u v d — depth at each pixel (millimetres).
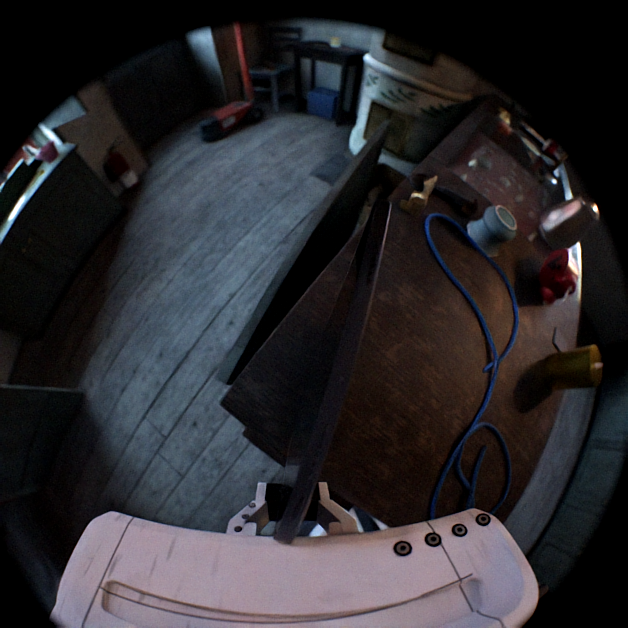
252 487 1194
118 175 1233
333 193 489
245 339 457
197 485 1200
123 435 1238
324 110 1391
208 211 1376
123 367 1281
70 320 1332
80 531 1163
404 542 82
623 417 667
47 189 695
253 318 461
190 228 1365
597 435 932
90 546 68
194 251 1344
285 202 1365
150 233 1376
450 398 337
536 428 323
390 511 321
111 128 893
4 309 849
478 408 333
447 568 65
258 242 1335
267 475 1200
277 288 466
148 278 1336
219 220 1364
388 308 354
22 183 598
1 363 1162
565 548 670
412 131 939
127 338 1299
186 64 929
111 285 1344
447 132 904
